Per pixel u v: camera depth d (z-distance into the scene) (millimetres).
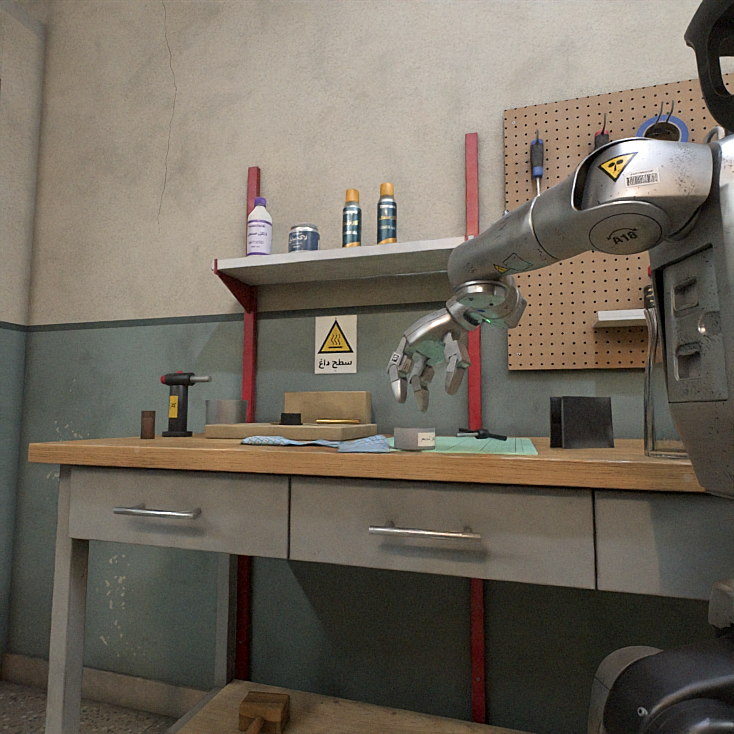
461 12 1410
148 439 1036
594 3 1306
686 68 1229
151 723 1449
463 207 1362
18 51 1776
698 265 397
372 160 1452
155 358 1615
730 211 361
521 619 1235
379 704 1318
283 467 749
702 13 454
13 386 1735
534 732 1206
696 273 400
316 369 1446
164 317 1618
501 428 1286
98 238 1725
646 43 1261
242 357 1523
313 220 1491
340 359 1427
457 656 1272
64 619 891
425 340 744
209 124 1629
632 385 1206
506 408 1287
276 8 1591
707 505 606
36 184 1830
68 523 882
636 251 426
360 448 758
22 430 1753
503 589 1253
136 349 1640
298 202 1511
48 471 1704
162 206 1657
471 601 1252
